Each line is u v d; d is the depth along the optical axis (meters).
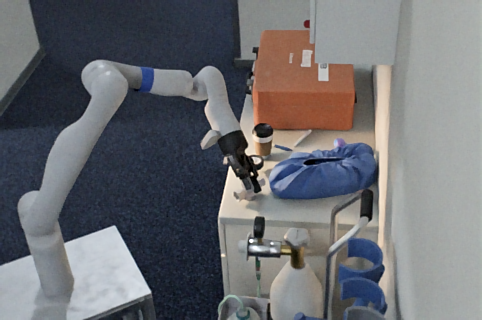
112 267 2.072
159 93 1.808
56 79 4.238
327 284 1.646
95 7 5.059
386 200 1.713
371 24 1.581
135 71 1.769
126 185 3.382
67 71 4.312
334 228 1.735
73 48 4.556
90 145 1.739
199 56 4.402
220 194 3.299
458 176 0.770
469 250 0.694
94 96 1.662
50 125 3.832
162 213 3.206
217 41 4.557
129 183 3.393
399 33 1.555
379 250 1.403
